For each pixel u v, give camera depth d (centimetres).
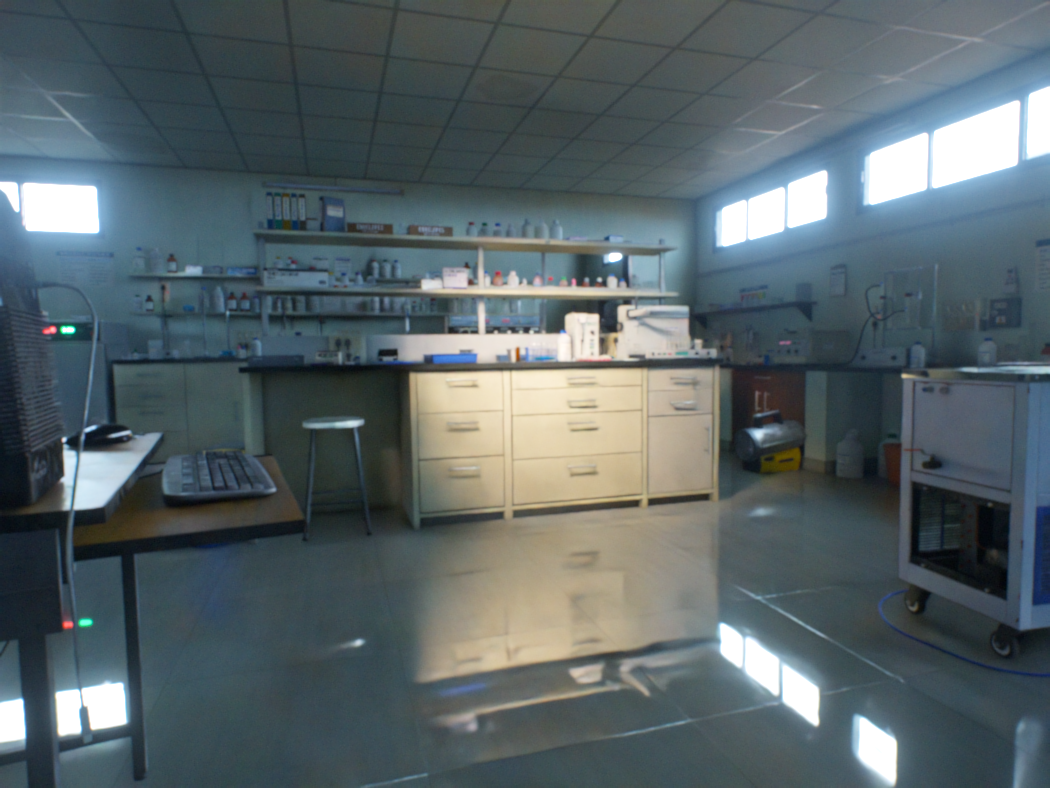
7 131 455.4
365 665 185.2
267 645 198.9
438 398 326.7
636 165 560.0
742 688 169.7
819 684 171.2
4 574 66.3
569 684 173.0
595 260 961.8
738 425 554.1
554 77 378.5
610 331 889.1
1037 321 363.0
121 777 137.2
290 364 307.2
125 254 541.1
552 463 346.9
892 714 156.7
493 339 385.5
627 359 364.3
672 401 366.9
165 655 193.1
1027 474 172.0
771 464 460.5
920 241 433.1
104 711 162.9
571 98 410.2
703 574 256.5
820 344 476.8
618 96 408.1
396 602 231.9
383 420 374.5
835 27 324.2
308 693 170.2
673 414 367.6
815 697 164.9
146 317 548.5
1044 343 359.9
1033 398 170.8
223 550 297.2
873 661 183.4
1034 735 147.5
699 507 366.1
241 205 564.5
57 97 397.5
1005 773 134.5
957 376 191.2
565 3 298.4
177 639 204.0
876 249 468.1
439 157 529.4
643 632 204.4
